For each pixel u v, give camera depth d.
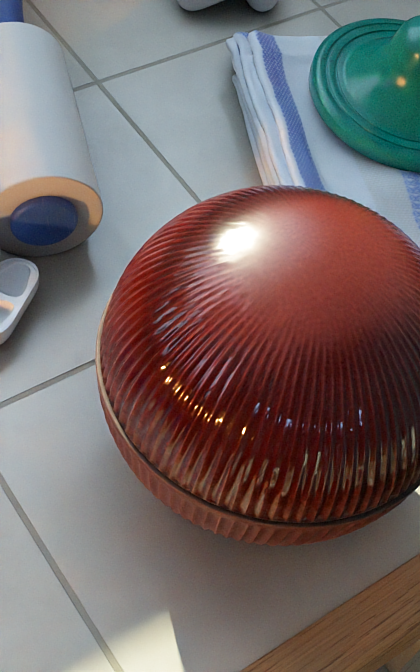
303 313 0.310
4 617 0.365
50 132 0.440
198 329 0.314
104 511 0.394
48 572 0.377
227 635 0.372
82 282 0.458
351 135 0.504
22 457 0.403
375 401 0.312
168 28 0.572
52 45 0.483
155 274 0.333
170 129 0.524
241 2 0.595
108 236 0.476
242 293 0.313
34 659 0.358
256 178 0.512
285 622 0.378
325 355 0.308
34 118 0.442
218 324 0.312
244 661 0.367
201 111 0.535
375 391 0.312
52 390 0.423
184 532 0.394
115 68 0.546
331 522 0.332
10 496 0.393
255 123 0.508
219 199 0.351
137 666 0.361
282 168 0.486
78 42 0.554
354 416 0.310
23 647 0.359
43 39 0.480
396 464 0.324
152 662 0.363
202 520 0.343
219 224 0.333
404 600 0.387
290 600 0.383
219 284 0.317
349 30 0.542
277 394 0.307
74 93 0.530
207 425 0.314
